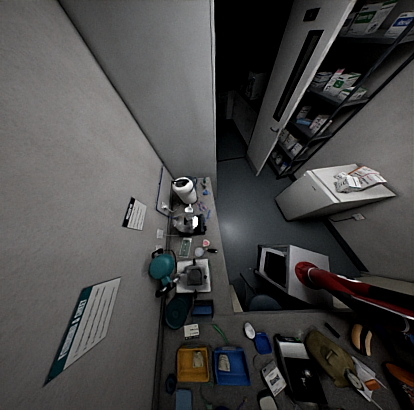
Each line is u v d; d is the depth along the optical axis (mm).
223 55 2777
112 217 480
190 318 717
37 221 274
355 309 488
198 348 620
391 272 1095
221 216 1994
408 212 948
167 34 477
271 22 2085
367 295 467
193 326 695
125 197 572
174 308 642
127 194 590
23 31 300
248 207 2010
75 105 402
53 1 383
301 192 1382
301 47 1002
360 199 1005
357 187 954
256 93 2236
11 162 250
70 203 344
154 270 599
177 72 582
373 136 1075
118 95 640
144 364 528
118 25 450
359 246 1310
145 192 760
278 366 572
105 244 432
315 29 877
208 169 1322
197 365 601
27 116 284
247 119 2511
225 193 2250
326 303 717
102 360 363
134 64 545
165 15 439
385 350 552
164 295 776
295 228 1706
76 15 424
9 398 208
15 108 267
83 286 344
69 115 378
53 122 333
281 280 1245
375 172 1037
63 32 400
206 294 770
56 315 281
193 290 718
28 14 316
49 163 311
